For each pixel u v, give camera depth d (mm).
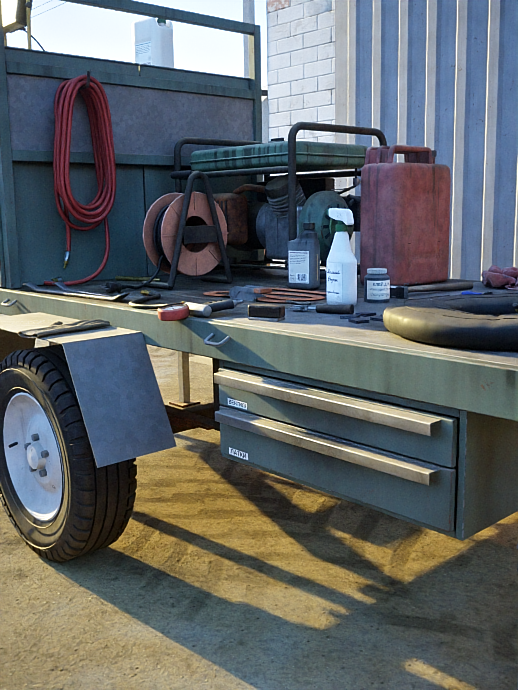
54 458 2166
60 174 2684
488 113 4128
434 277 2659
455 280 2758
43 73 2703
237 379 1745
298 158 2633
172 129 3121
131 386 1986
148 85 3001
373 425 1503
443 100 4344
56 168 2700
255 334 1721
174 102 3112
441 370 1360
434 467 1406
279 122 5473
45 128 2749
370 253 2560
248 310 1866
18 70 2640
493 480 1452
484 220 4232
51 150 2775
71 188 2879
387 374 1453
